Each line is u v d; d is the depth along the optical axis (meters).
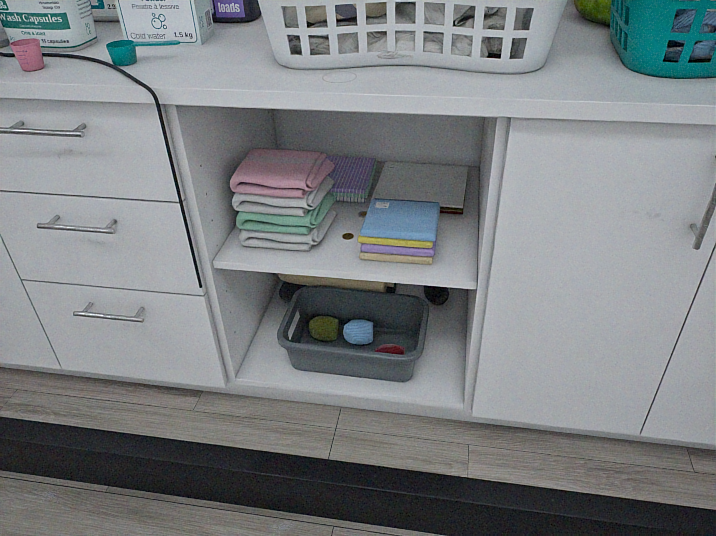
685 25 0.915
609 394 1.266
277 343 1.576
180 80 1.018
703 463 1.380
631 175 0.971
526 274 1.120
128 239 1.239
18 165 1.173
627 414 1.292
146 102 1.015
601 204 1.010
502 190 1.026
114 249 1.262
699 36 0.900
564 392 1.285
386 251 1.236
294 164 1.263
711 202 0.930
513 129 0.959
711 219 0.992
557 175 0.992
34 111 1.093
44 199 1.213
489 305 1.179
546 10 0.921
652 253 1.049
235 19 1.311
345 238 1.331
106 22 1.360
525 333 1.206
